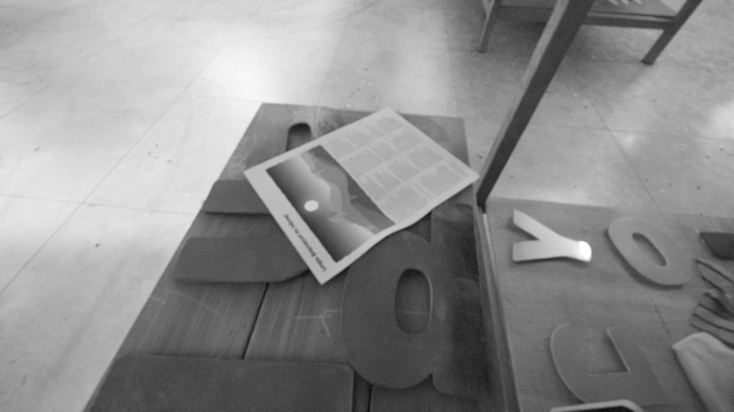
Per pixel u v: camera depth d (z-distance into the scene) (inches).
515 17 56.32
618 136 45.52
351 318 12.09
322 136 19.11
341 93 51.32
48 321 27.09
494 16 56.43
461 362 11.17
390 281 13.12
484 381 10.80
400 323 12.47
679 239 24.99
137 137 43.10
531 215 26.24
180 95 49.95
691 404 17.71
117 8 72.49
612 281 22.50
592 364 18.94
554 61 16.63
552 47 16.07
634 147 43.98
